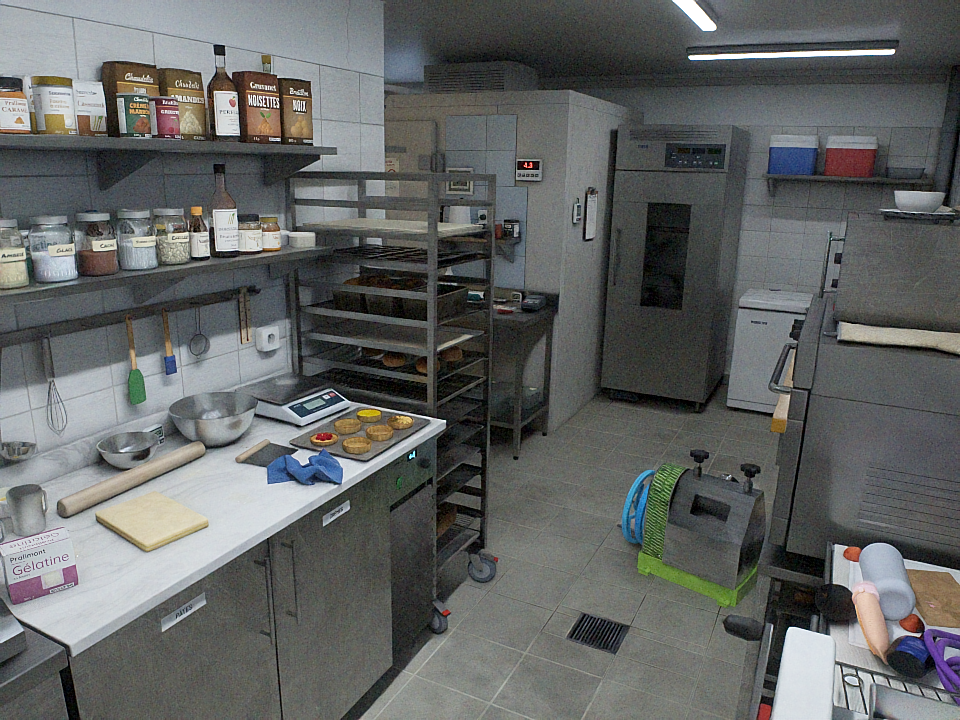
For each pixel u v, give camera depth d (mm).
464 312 2691
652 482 3118
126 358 2091
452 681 2481
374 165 3047
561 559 3283
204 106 2098
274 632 1740
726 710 2358
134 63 1867
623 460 4421
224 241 2091
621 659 2608
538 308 4447
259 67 2388
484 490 2978
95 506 1765
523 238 4610
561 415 4962
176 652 1518
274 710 1851
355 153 2919
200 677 1593
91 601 1379
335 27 2705
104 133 1827
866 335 1626
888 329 1674
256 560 1703
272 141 2156
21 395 1820
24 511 1597
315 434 2232
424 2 3389
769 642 987
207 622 1591
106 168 1900
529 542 3429
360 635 2183
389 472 2210
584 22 3786
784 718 798
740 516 2891
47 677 1217
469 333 2790
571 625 2803
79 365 1958
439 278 2838
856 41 4014
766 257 5632
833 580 1503
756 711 949
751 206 5594
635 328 5271
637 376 5350
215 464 2033
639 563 3211
